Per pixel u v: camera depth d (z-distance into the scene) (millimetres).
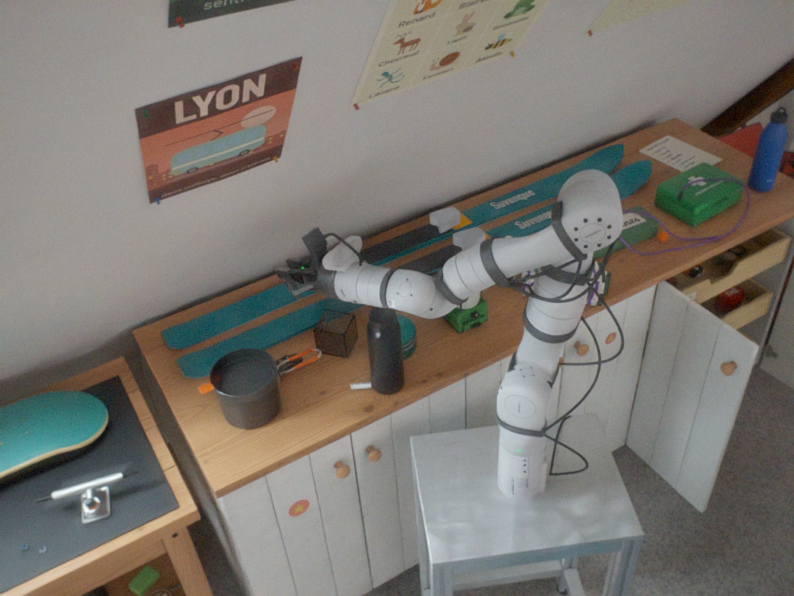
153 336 2039
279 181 1608
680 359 2189
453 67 1467
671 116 2835
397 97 1481
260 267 2164
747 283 2672
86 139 1101
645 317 2213
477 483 1691
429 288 1314
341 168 1710
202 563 2397
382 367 1785
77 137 1085
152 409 2636
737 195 2313
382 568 2212
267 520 1826
